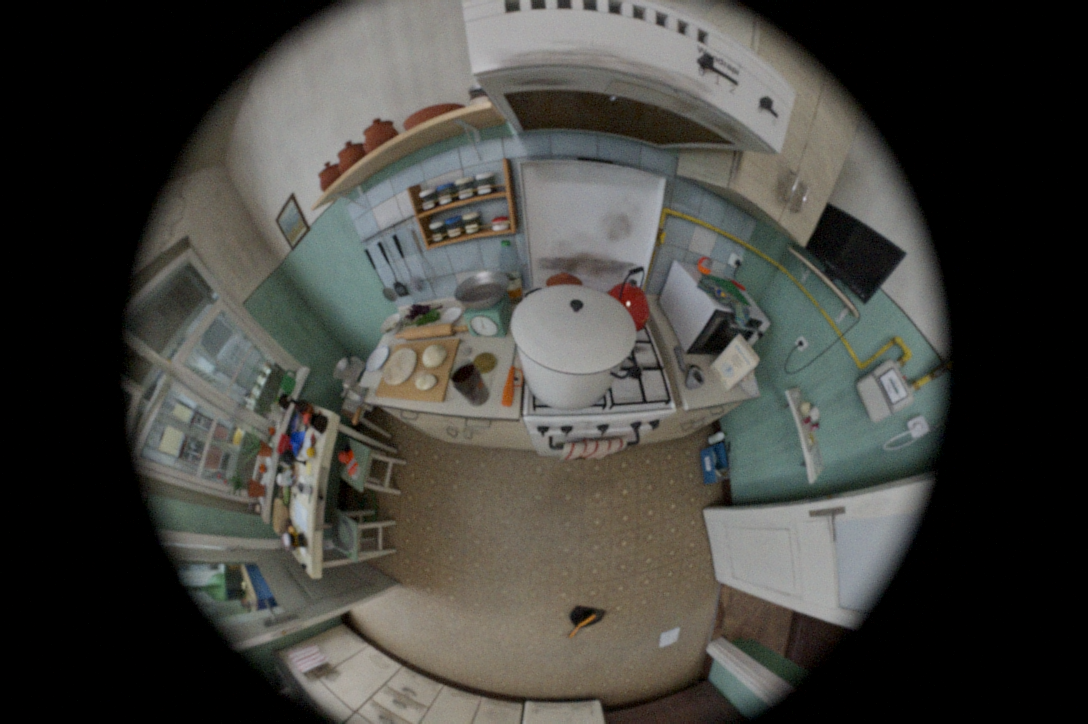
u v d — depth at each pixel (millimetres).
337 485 886
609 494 1046
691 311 544
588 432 644
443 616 437
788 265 322
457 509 1030
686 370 587
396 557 710
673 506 896
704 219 424
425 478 1152
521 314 428
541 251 679
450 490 1111
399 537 830
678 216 442
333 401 1078
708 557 533
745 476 652
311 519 290
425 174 374
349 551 403
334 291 738
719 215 377
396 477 1134
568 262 712
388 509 960
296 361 699
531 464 1219
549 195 488
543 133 293
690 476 993
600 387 417
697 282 489
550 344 368
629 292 583
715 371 560
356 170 186
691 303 536
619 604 502
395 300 815
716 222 409
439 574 692
